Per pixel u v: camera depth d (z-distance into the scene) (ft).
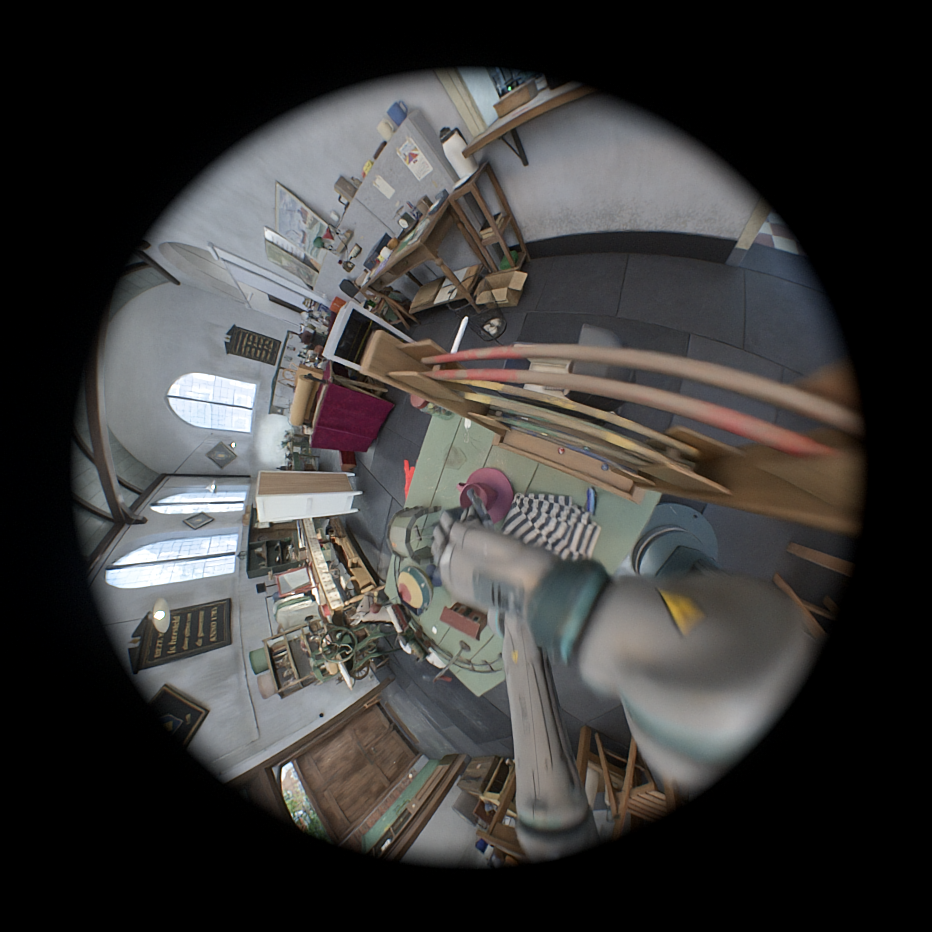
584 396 1.518
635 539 0.911
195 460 8.754
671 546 1.606
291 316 11.256
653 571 1.703
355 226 2.602
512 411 0.863
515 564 0.339
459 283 2.905
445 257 3.667
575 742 1.820
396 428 5.998
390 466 6.107
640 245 1.624
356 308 3.136
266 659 3.617
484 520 1.012
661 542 1.696
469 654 1.604
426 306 4.559
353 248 3.421
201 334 5.964
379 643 7.235
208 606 3.794
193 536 5.897
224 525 8.107
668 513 1.853
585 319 2.664
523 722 0.314
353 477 8.236
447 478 1.862
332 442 5.487
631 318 2.161
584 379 0.221
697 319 1.462
